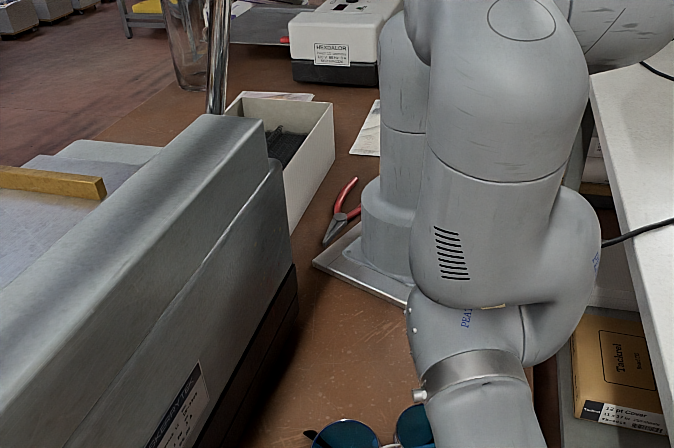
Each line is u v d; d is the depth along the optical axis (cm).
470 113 26.2
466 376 38.1
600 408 124.6
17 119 338.8
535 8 26.3
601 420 126.6
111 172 46.4
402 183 58.6
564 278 34.6
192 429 38.0
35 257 37.0
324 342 57.4
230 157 38.8
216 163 37.6
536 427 37.8
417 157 56.4
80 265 28.9
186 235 34.1
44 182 43.2
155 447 33.5
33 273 28.5
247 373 46.7
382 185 61.4
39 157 49.2
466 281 34.2
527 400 38.9
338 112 105.5
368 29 106.0
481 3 26.9
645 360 131.9
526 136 26.1
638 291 64.3
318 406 50.9
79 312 26.0
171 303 33.9
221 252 39.1
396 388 52.2
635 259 67.0
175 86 120.5
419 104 53.1
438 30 28.2
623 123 96.6
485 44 25.6
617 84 111.3
